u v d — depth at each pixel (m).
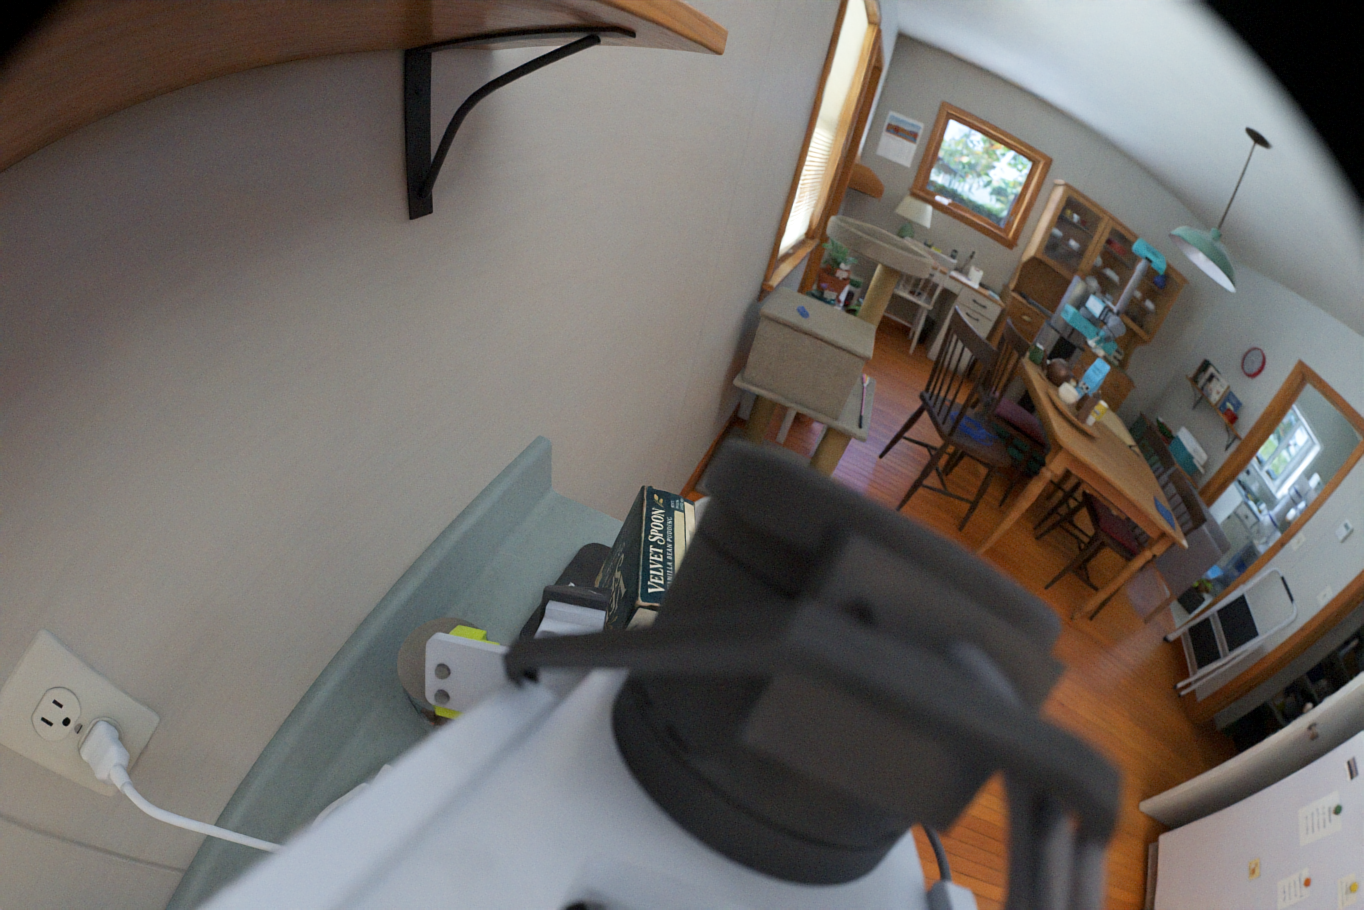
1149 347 2.183
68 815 0.143
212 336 0.162
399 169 0.198
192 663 0.233
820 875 0.055
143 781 0.205
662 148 0.427
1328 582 0.648
